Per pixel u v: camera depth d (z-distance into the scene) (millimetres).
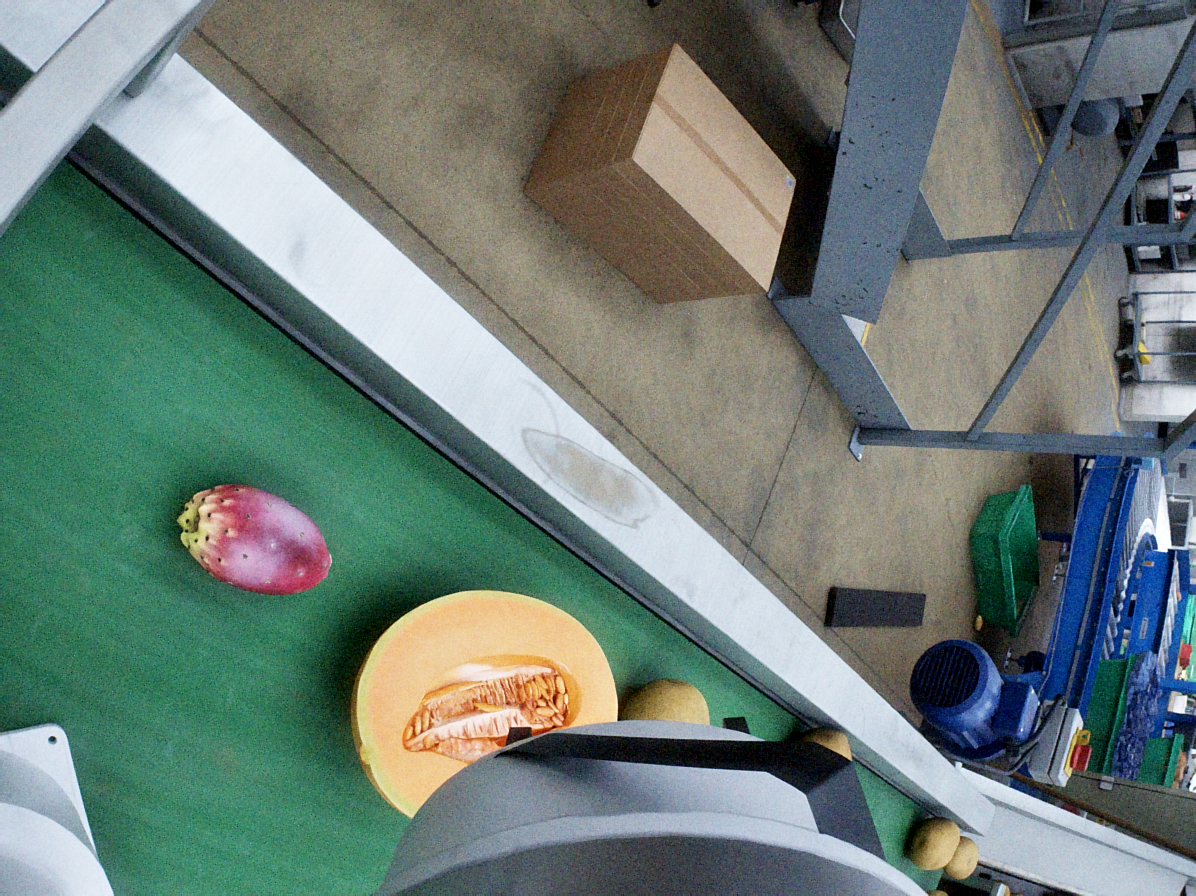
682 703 603
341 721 475
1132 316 6158
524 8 1571
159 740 398
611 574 635
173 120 342
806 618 2393
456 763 438
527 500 547
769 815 92
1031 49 3646
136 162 336
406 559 503
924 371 2912
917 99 1377
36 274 346
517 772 107
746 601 663
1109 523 3184
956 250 2616
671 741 95
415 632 455
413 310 441
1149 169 6468
